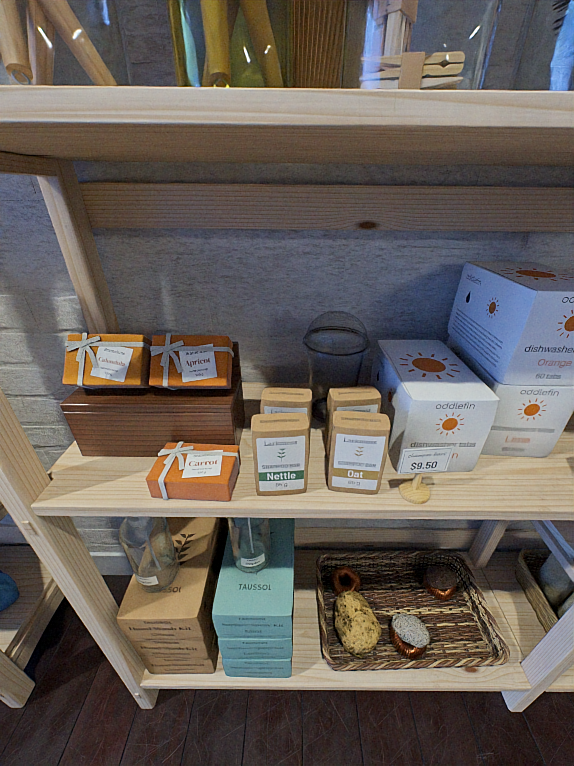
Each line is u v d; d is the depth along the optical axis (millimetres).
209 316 586
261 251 531
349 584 820
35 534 410
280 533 689
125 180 479
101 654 831
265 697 764
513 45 406
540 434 443
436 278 550
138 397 427
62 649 840
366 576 859
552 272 434
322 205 486
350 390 421
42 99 195
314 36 291
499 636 702
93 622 532
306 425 357
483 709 749
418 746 698
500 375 410
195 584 598
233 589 591
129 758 680
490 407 384
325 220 496
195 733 712
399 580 852
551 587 774
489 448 462
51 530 422
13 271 546
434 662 660
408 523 884
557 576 754
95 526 895
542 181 478
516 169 470
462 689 676
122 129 218
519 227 500
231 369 436
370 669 652
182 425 429
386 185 473
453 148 292
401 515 392
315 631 757
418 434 403
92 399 422
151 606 566
